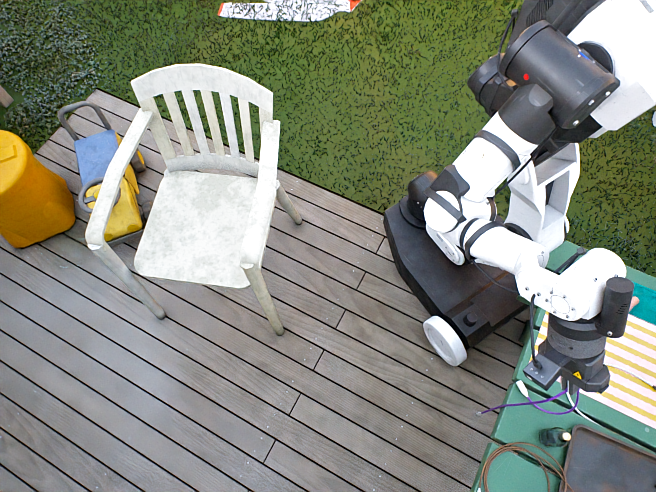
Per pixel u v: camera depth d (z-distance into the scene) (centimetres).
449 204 81.9
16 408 178.8
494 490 97.9
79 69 253.6
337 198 212.8
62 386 181.7
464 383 176.4
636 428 101.9
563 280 67.8
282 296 193.8
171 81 144.4
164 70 141.5
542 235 126.5
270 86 242.9
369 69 245.3
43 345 189.0
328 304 191.6
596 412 103.6
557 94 68.4
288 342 185.6
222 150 165.2
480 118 228.8
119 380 181.9
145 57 253.5
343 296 192.8
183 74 142.3
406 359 181.0
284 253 202.1
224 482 165.2
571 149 114.8
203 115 236.5
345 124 230.0
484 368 178.4
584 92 65.9
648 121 224.2
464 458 165.5
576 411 105.7
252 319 190.2
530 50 69.4
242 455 168.8
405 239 184.0
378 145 224.4
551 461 99.8
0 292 199.6
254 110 236.5
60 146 231.7
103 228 136.1
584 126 87.1
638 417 102.7
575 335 71.5
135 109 240.0
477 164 79.6
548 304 70.4
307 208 211.2
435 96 235.8
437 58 246.0
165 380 181.2
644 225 201.1
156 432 173.2
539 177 116.1
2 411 178.6
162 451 170.3
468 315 161.9
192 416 175.1
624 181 210.7
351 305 191.0
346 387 177.4
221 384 179.7
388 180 215.8
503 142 75.1
